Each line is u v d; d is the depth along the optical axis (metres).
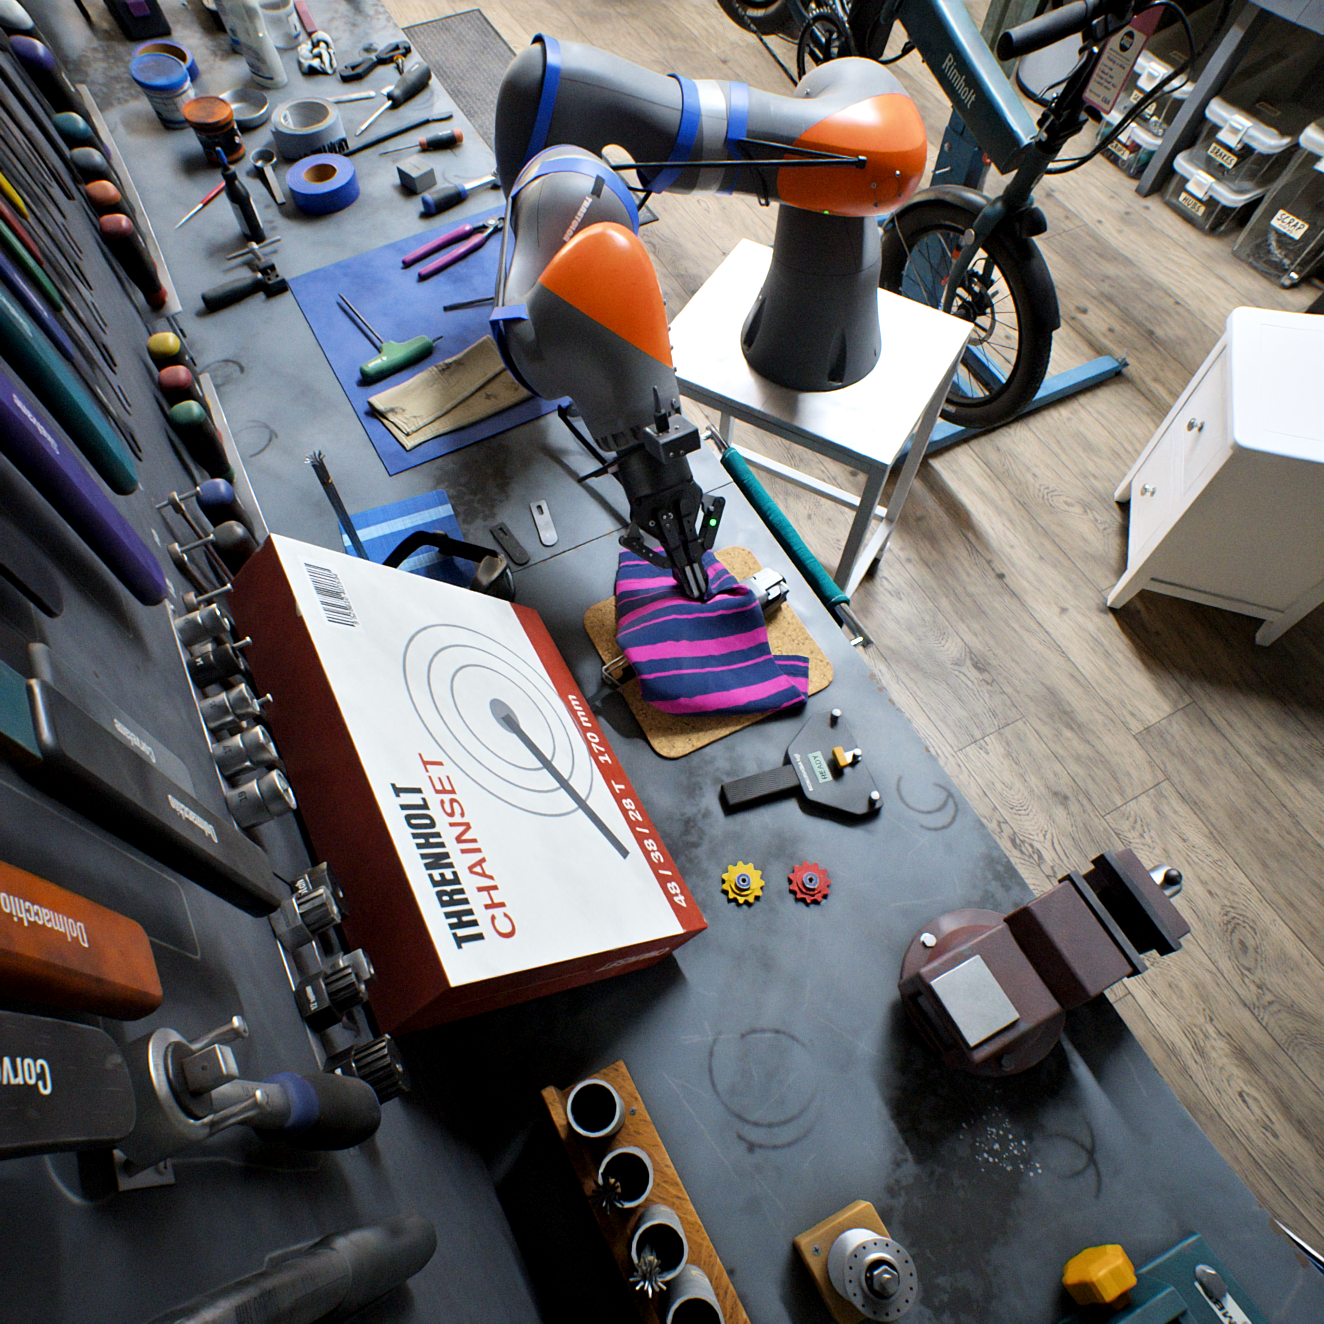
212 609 0.564
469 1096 0.798
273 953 0.462
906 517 2.249
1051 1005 0.748
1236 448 1.616
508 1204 0.757
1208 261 2.713
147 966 0.259
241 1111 0.247
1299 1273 0.739
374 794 0.608
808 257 1.308
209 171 1.443
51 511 0.424
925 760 0.948
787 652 1.006
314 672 0.659
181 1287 0.245
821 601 1.108
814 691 0.983
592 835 0.773
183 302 1.293
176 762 0.372
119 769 0.261
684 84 1.071
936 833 0.910
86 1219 0.220
